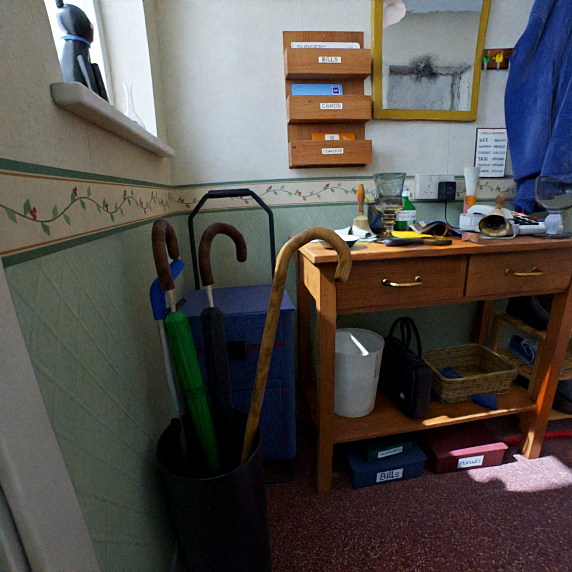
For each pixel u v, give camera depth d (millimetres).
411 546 783
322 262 726
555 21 942
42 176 333
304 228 1119
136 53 794
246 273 1144
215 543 539
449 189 1053
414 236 879
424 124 1055
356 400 975
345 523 859
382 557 763
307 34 940
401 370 981
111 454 445
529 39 955
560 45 934
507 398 1013
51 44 364
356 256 729
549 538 792
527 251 799
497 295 834
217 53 940
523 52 971
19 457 252
